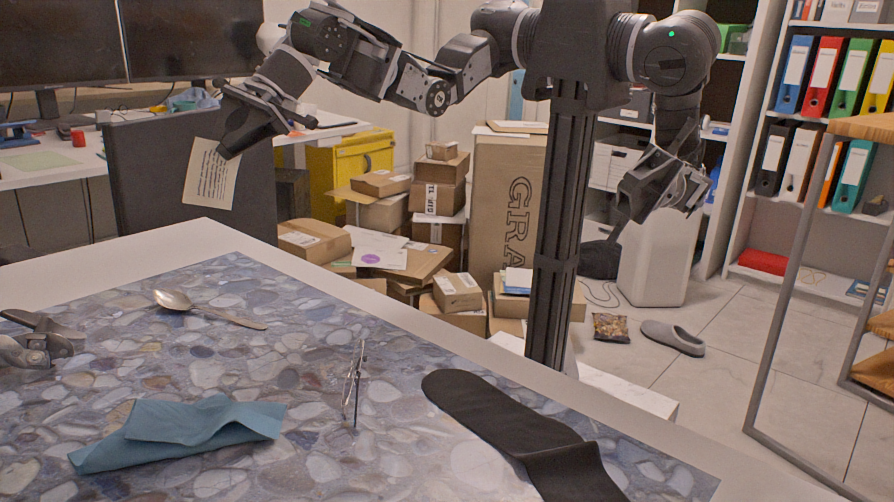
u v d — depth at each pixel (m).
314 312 0.935
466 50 0.982
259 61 2.821
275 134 0.730
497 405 0.740
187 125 1.315
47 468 0.616
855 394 2.199
